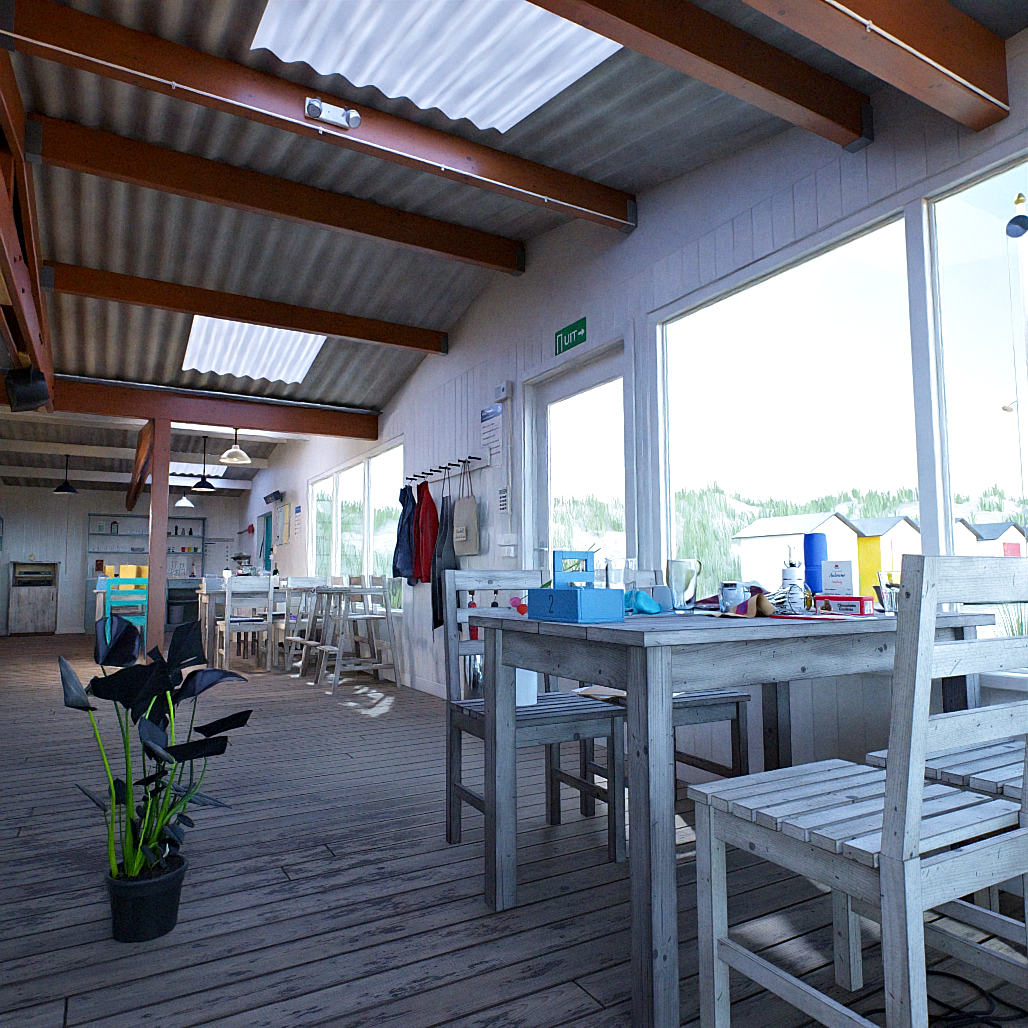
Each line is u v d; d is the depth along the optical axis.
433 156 2.937
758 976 1.238
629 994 1.488
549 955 1.642
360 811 2.672
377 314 5.091
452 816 2.338
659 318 3.317
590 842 2.345
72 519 12.035
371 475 7.032
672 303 3.244
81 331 4.910
